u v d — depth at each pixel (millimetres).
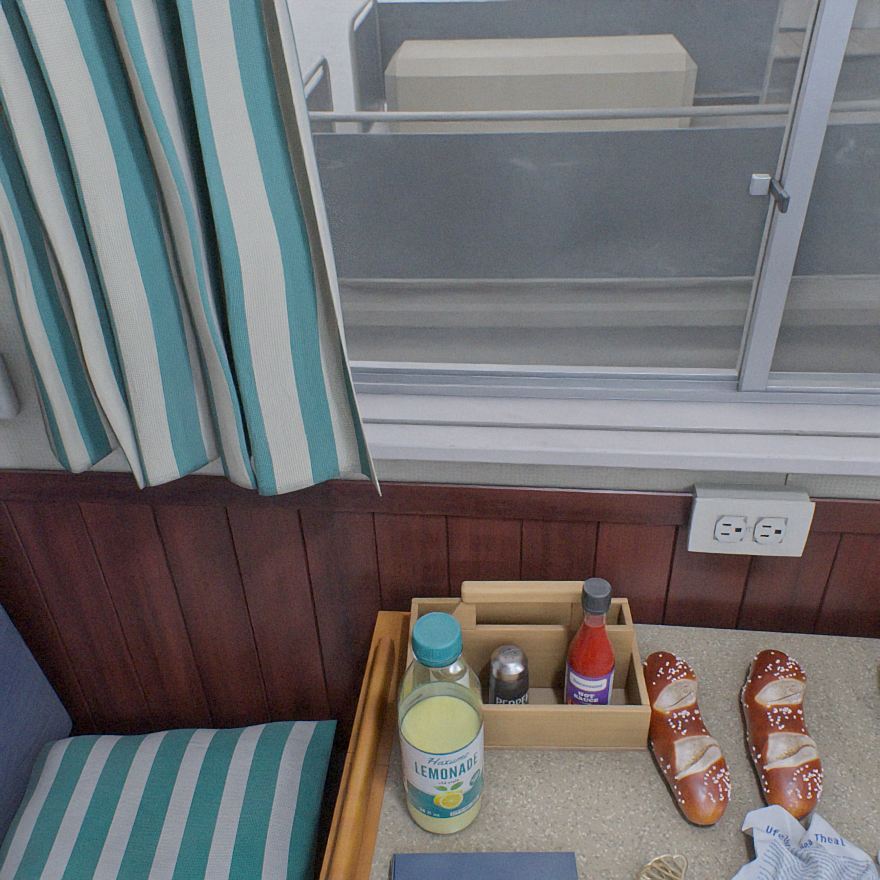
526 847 792
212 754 1050
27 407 930
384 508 961
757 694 880
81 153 637
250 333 717
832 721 897
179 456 816
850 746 873
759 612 1010
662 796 831
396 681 946
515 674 841
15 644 1090
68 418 804
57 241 678
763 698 874
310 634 1100
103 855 939
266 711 1196
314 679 1150
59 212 673
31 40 592
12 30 610
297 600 1067
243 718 1209
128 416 789
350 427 808
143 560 1048
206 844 950
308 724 1131
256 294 701
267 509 985
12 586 1092
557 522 959
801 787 799
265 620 1092
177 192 641
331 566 1029
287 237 701
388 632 1004
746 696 889
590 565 992
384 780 850
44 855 950
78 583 1080
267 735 1084
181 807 986
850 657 964
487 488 932
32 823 990
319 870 1053
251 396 749
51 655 1163
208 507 991
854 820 811
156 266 712
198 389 800
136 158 667
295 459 795
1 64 607
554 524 961
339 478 950
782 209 761
